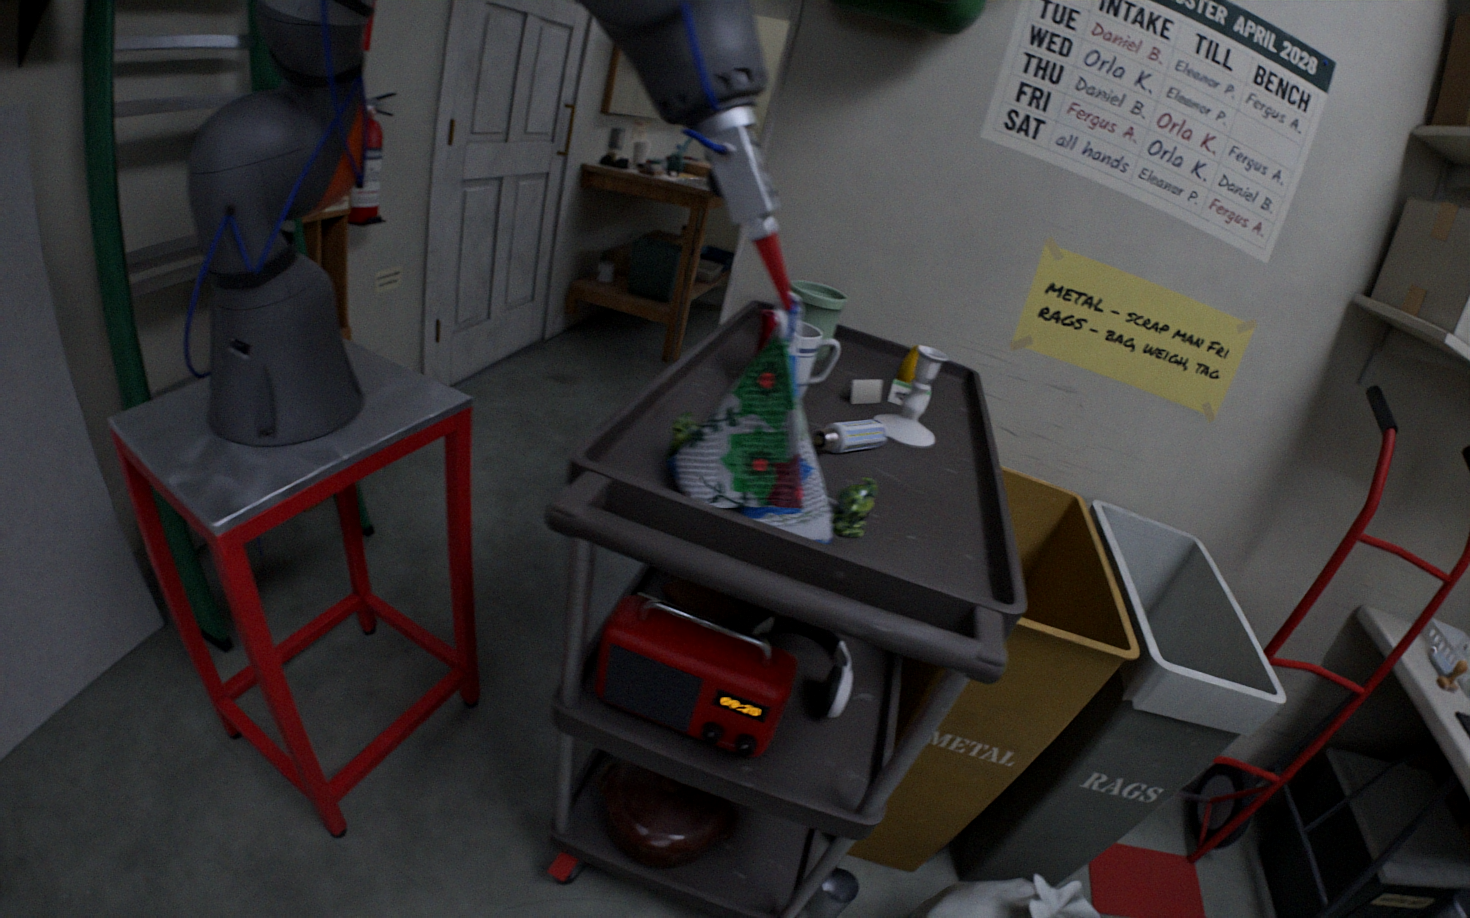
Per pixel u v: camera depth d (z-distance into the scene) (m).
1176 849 1.265
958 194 1.047
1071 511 1.183
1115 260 1.012
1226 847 1.271
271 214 0.612
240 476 0.652
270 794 0.963
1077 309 1.070
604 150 3.020
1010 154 0.990
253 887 0.799
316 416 0.751
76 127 0.753
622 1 0.381
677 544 0.516
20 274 0.717
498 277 2.568
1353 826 0.949
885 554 0.613
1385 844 0.857
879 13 0.858
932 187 1.055
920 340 1.183
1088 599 0.976
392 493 1.857
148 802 0.830
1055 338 1.105
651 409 0.765
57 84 0.671
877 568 0.542
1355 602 1.107
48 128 0.694
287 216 0.653
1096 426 1.151
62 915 0.570
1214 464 1.104
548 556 1.798
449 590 1.583
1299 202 0.848
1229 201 0.896
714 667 0.723
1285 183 0.844
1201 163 0.886
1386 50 0.658
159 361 1.167
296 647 1.147
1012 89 0.938
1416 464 0.940
